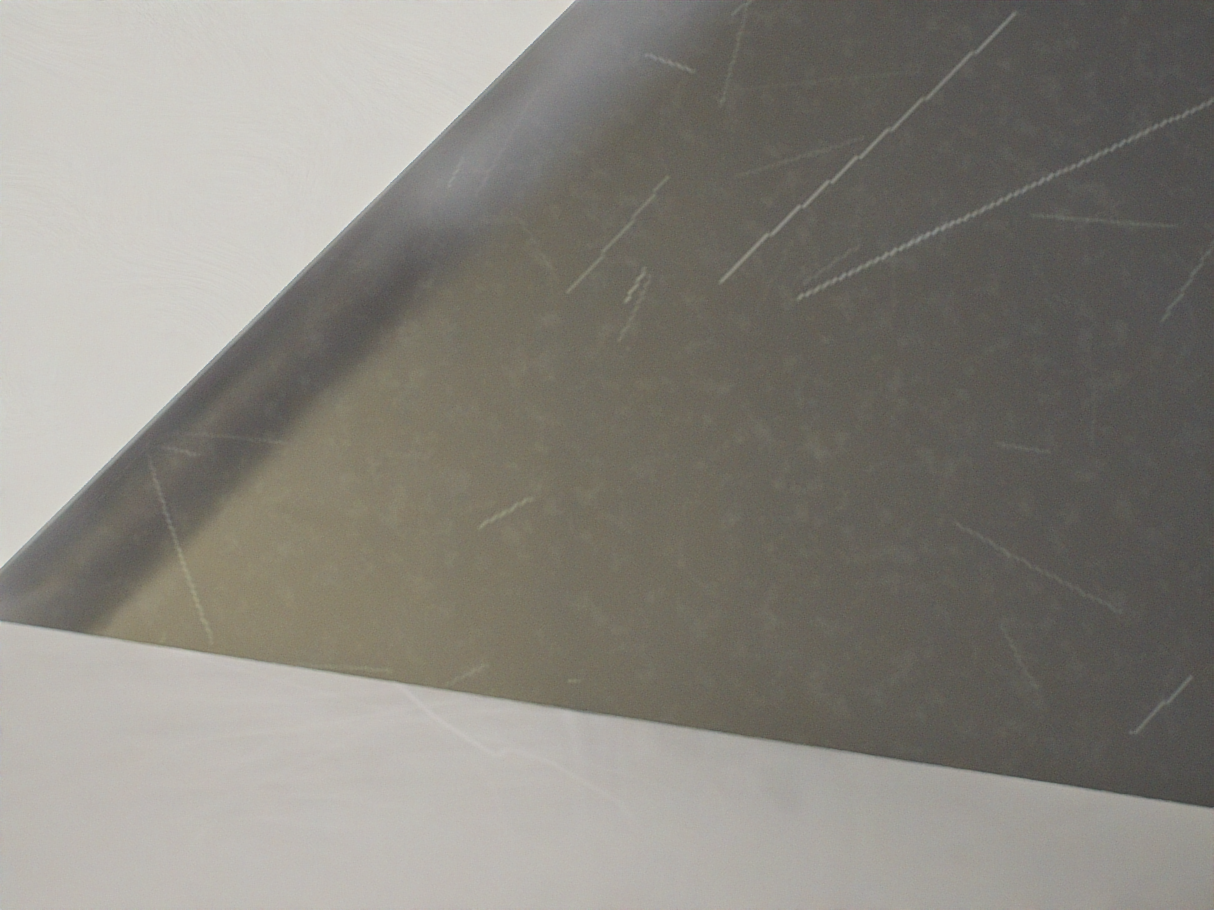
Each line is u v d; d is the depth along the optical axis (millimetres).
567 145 124
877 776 61
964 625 120
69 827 50
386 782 55
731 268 123
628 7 126
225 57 298
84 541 121
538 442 121
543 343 122
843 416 122
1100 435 122
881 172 124
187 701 59
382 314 123
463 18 308
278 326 124
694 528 120
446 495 120
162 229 278
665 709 119
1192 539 121
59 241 275
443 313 122
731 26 125
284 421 121
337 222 282
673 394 122
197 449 122
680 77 124
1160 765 119
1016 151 124
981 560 120
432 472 121
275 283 275
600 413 121
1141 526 121
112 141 286
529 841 53
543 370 122
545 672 119
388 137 292
